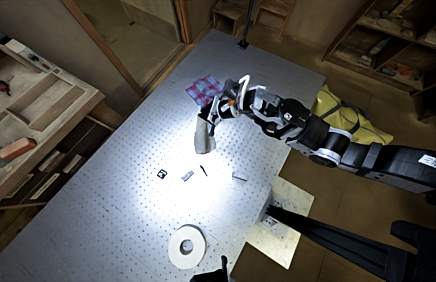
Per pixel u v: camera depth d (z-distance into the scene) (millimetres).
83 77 1027
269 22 1942
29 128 552
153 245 523
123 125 682
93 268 505
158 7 1592
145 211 560
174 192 583
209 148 636
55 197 578
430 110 1548
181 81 766
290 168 1350
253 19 2012
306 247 1145
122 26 2003
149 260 509
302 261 1114
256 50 838
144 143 652
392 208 1235
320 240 385
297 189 842
